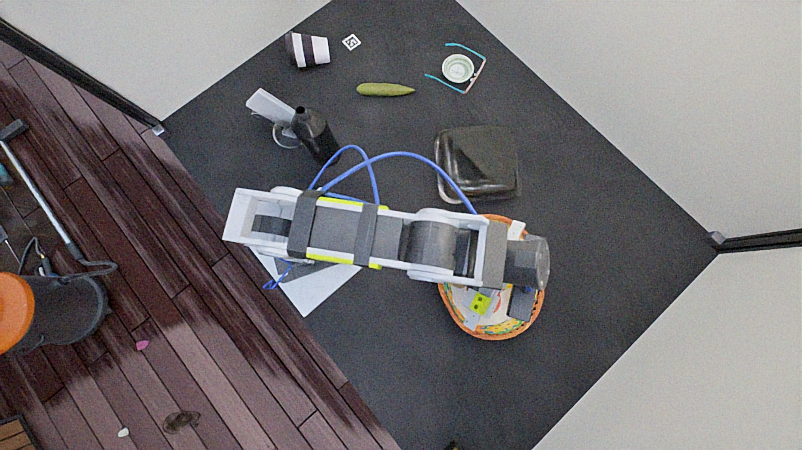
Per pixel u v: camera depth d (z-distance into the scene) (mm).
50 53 591
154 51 730
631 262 785
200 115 878
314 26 933
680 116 661
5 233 1691
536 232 802
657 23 581
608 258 787
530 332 754
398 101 881
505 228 333
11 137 1791
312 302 763
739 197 678
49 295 1320
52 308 1317
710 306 666
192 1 705
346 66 905
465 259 372
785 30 461
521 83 888
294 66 871
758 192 641
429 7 943
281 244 327
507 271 344
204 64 835
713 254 787
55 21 581
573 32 721
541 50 825
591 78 765
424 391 730
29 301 1234
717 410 484
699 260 784
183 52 776
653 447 509
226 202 826
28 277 1318
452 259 321
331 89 890
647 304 764
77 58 644
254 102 742
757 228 693
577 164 838
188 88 856
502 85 888
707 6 510
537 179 831
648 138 753
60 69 620
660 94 662
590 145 849
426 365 741
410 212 816
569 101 866
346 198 364
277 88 893
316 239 330
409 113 873
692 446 468
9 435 1391
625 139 807
